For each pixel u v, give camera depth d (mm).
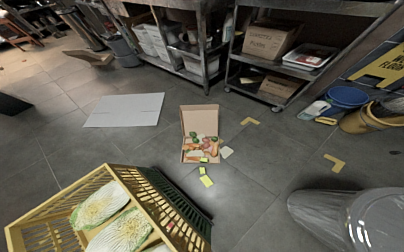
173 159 1056
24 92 1854
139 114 1372
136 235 463
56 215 533
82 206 527
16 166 1168
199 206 853
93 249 447
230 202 848
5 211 958
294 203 733
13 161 1202
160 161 1057
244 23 1127
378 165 883
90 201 535
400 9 639
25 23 2844
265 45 847
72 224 499
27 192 1022
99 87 1737
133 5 1112
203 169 891
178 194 765
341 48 879
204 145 1003
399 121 865
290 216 777
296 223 757
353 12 480
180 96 1476
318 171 900
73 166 1111
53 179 1062
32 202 975
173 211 536
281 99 1115
